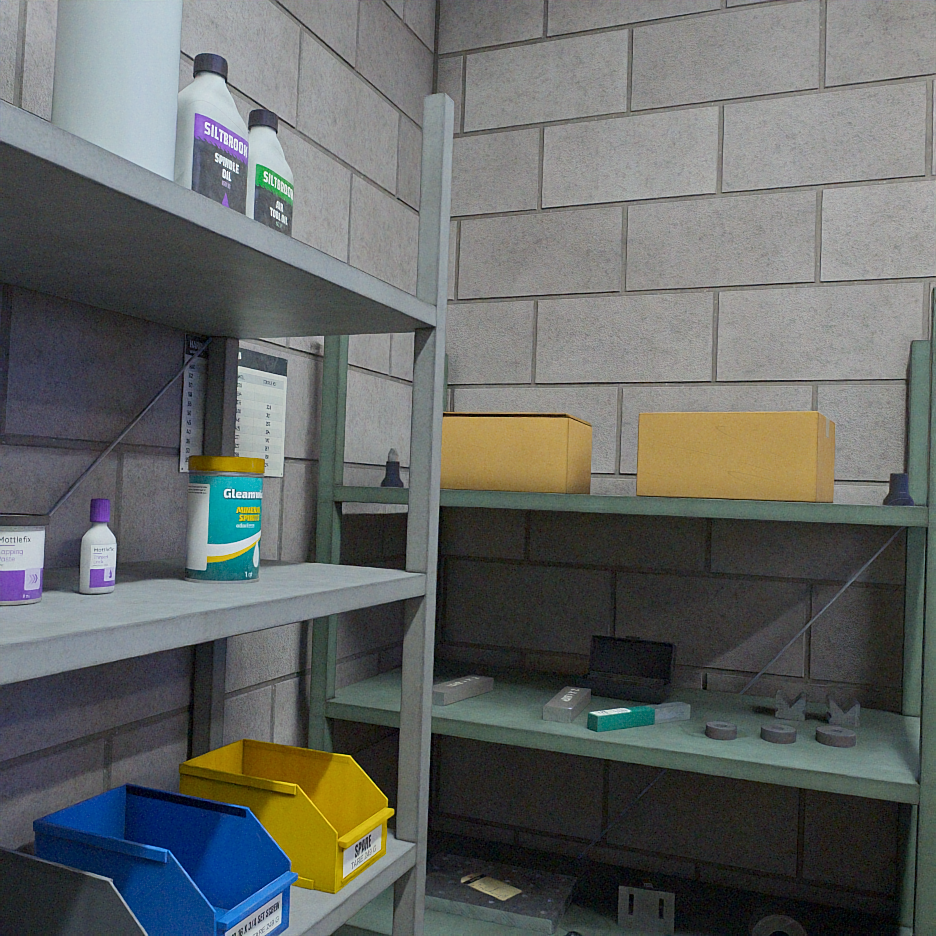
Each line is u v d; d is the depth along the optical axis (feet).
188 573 3.522
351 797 4.107
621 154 6.653
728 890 6.049
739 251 6.303
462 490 5.205
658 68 6.566
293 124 5.464
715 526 6.303
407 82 6.846
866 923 5.623
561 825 6.653
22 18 3.670
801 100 6.173
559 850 6.652
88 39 2.799
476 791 6.922
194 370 4.680
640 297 6.562
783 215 6.197
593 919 5.572
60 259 3.149
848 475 5.981
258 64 5.127
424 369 4.245
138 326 4.316
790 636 6.086
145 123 2.861
